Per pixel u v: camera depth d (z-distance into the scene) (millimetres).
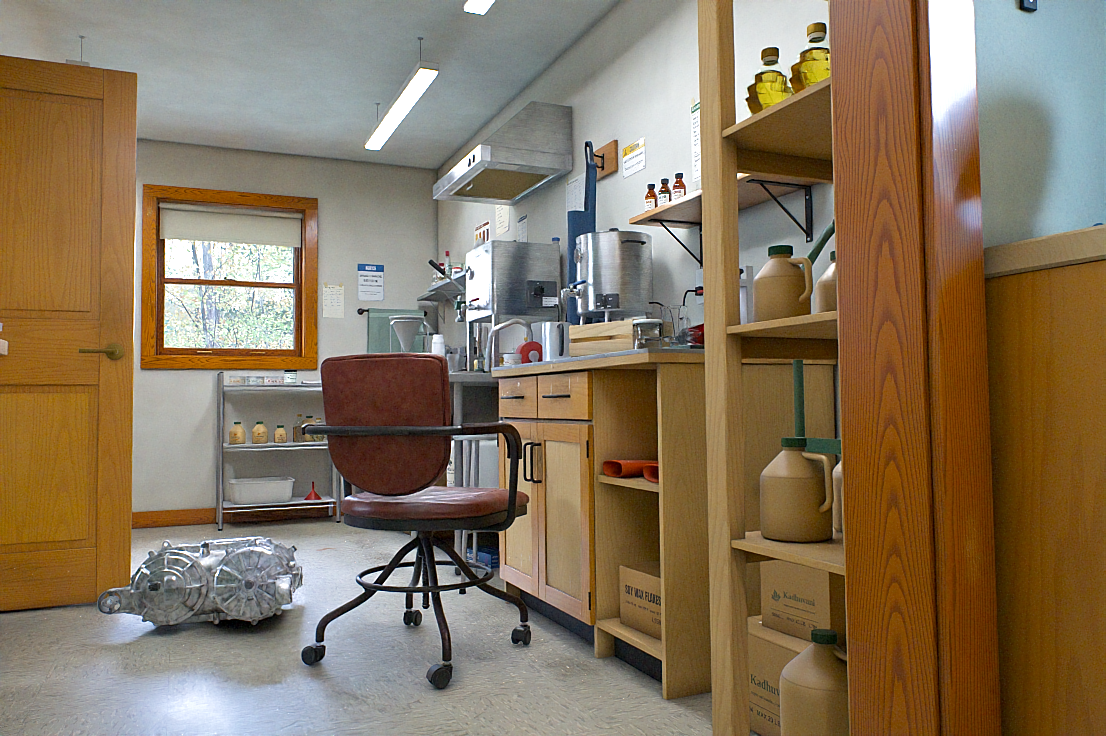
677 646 2079
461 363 5003
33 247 3109
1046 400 904
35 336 3095
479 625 2774
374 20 3644
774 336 1467
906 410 957
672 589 2082
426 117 4882
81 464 3136
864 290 1018
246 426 5377
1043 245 904
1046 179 1034
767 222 2602
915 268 947
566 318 3606
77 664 2402
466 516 2296
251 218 5529
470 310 3902
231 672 2313
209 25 3673
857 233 1029
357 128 5062
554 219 4086
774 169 1505
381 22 3663
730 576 1380
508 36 3818
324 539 4597
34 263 3108
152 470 5148
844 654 1333
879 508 993
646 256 3029
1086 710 861
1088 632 860
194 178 5327
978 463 939
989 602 935
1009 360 944
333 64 4108
